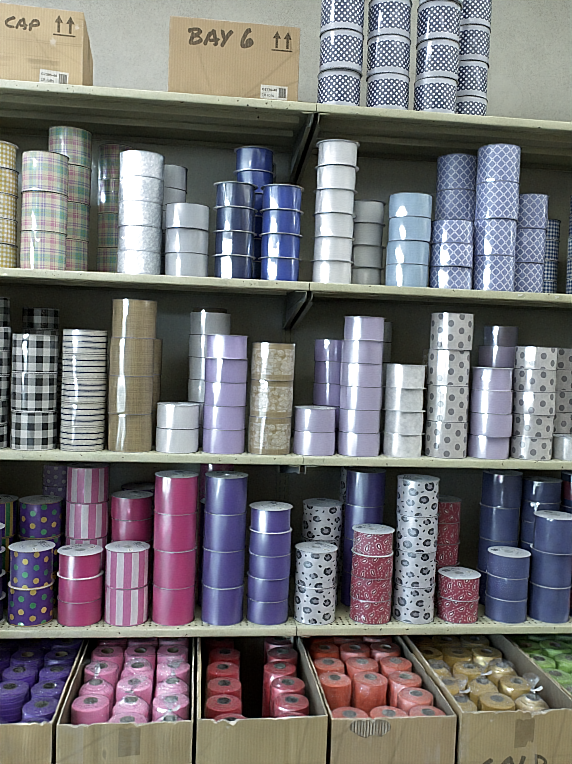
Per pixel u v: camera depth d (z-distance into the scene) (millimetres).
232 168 2432
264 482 2499
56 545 2148
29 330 2236
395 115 2018
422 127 2154
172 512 2023
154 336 2038
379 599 2108
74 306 2397
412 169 2501
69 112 2153
